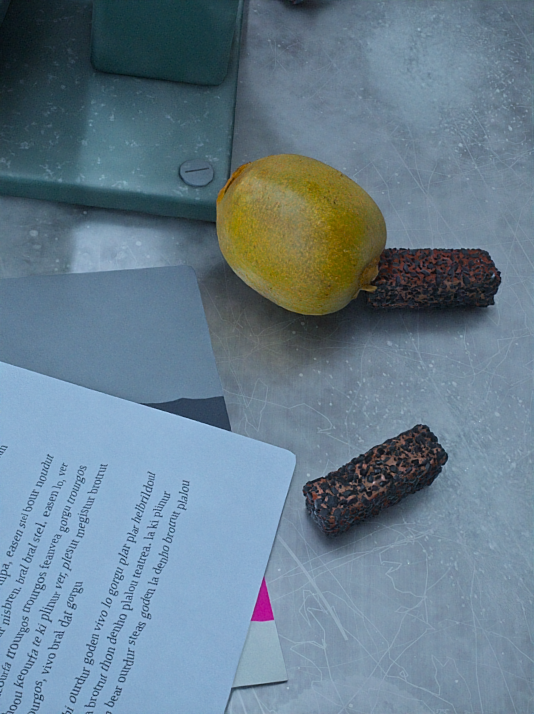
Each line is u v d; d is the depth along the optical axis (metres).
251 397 0.425
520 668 0.384
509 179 0.498
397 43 0.532
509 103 0.522
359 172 0.488
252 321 0.442
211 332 0.437
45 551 0.381
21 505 0.389
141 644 0.369
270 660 0.373
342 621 0.385
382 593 0.392
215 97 0.482
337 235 0.416
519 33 0.548
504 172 0.499
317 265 0.417
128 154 0.460
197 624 0.375
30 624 0.368
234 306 0.444
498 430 0.431
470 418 0.433
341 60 0.521
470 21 0.547
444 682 0.378
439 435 0.426
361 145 0.496
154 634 0.372
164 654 0.369
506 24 0.550
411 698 0.374
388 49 0.529
